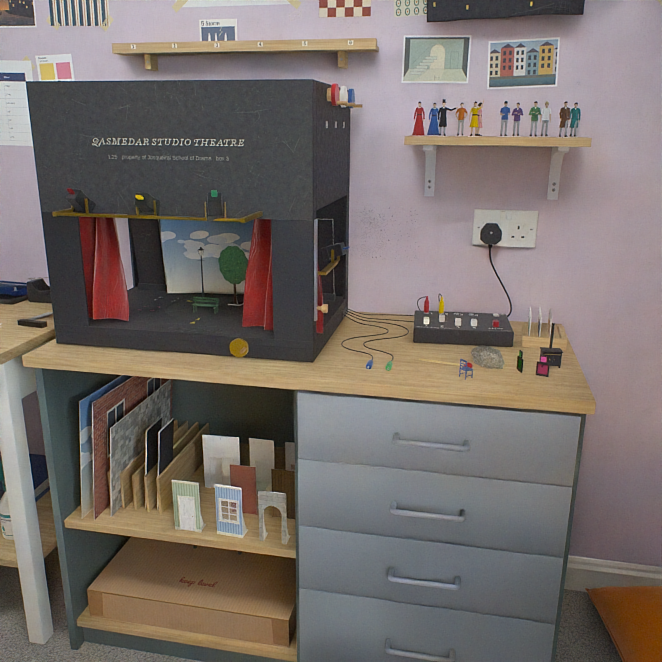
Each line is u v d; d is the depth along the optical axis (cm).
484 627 131.9
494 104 151.3
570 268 158.1
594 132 148.8
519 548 125.5
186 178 126.3
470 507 125.1
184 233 161.4
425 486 125.8
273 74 159.3
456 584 127.6
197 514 143.9
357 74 155.5
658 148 147.1
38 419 201.9
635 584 176.0
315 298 129.0
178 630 153.7
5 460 146.5
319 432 127.1
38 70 170.5
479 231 159.0
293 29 155.5
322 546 134.2
